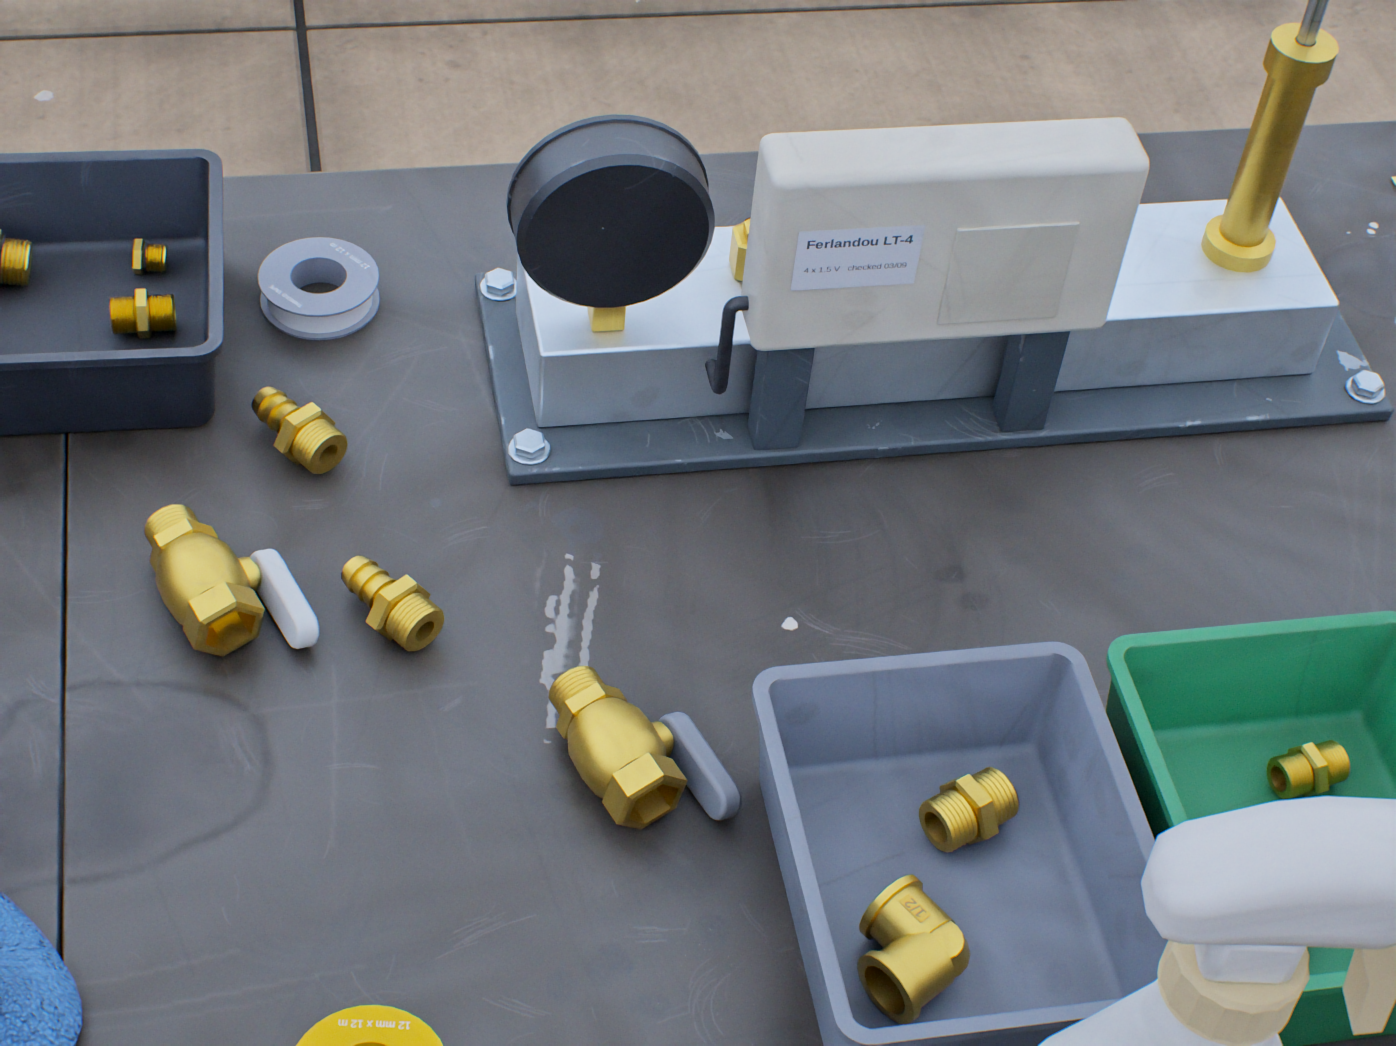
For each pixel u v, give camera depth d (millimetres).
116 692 854
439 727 855
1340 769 855
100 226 1016
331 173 1078
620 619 900
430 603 872
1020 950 805
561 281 907
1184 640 844
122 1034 756
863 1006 784
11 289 999
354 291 999
